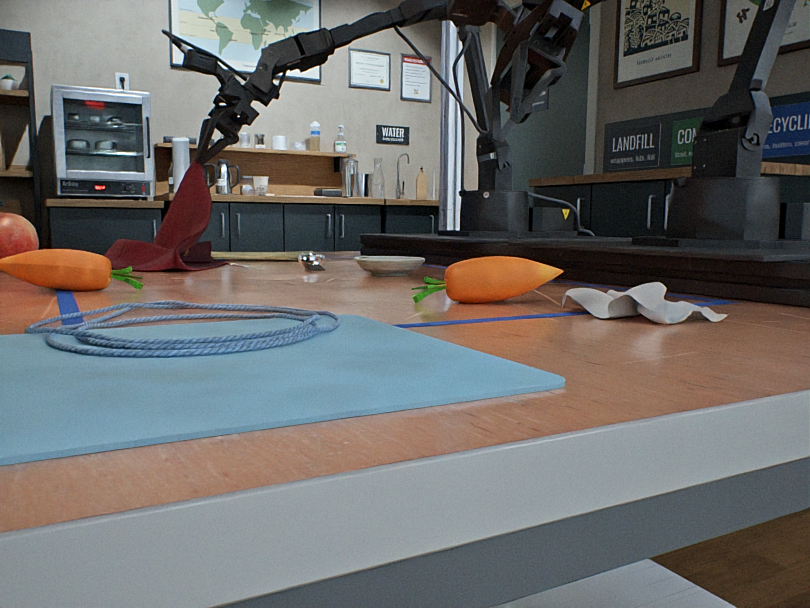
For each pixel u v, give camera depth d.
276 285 0.789
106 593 0.181
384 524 0.219
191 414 0.261
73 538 0.176
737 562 1.641
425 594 0.242
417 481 0.223
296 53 1.156
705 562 1.639
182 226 1.098
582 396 0.303
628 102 3.523
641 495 0.274
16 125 3.802
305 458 0.222
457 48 1.666
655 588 1.084
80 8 3.883
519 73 0.693
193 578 0.192
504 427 0.257
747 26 2.904
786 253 0.672
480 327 0.495
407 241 1.273
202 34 4.184
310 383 0.311
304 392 0.295
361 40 4.680
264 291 0.723
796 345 0.434
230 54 4.273
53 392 0.291
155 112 4.125
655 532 0.296
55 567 0.175
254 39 4.331
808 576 1.579
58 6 3.833
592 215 3.115
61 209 3.521
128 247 1.069
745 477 0.321
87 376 0.321
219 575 0.195
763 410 0.306
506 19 0.758
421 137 4.972
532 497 0.247
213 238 3.843
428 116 4.980
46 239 3.930
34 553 0.172
